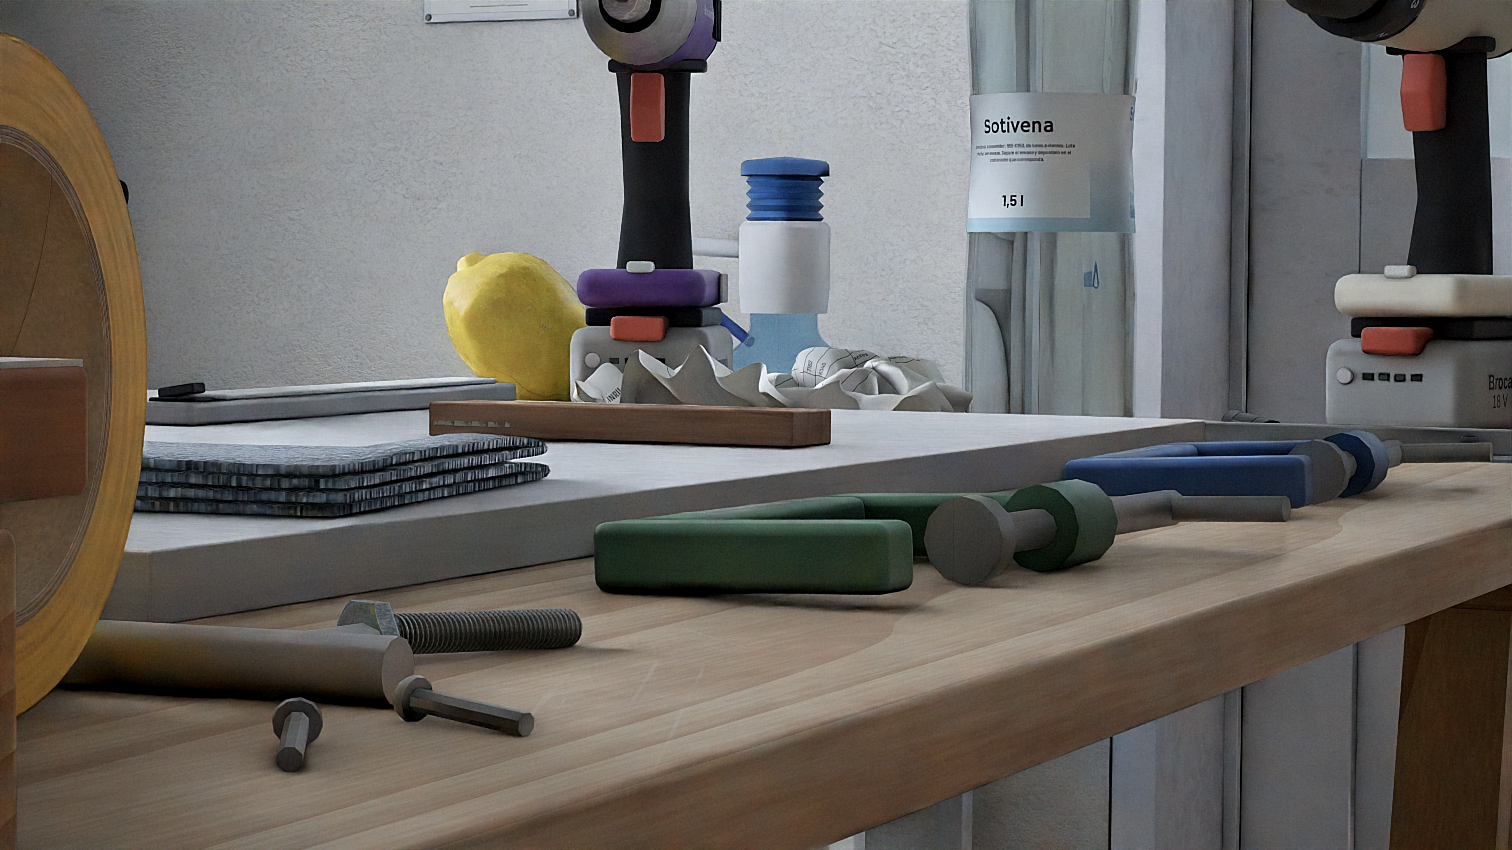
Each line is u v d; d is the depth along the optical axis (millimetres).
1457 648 1247
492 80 2918
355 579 714
